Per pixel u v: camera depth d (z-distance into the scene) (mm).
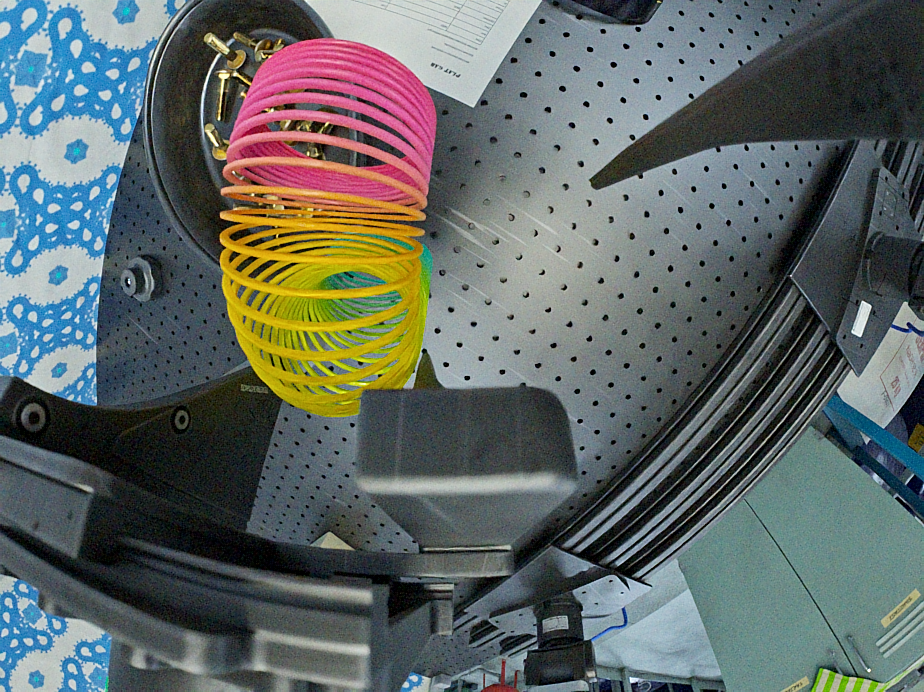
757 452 330
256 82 73
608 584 378
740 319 299
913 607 294
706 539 1143
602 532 367
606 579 375
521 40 245
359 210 128
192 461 86
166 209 257
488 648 538
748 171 252
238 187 72
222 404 103
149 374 420
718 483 359
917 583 320
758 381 316
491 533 51
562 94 259
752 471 321
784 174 244
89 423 52
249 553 58
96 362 437
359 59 71
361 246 131
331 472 422
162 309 380
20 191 194
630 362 330
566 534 394
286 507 460
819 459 852
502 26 242
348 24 253
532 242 306
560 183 286
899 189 178
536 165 283
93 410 54
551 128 271
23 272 241
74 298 344
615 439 359
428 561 66
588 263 305
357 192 128
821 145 223
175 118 259
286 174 115
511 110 270
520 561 433
